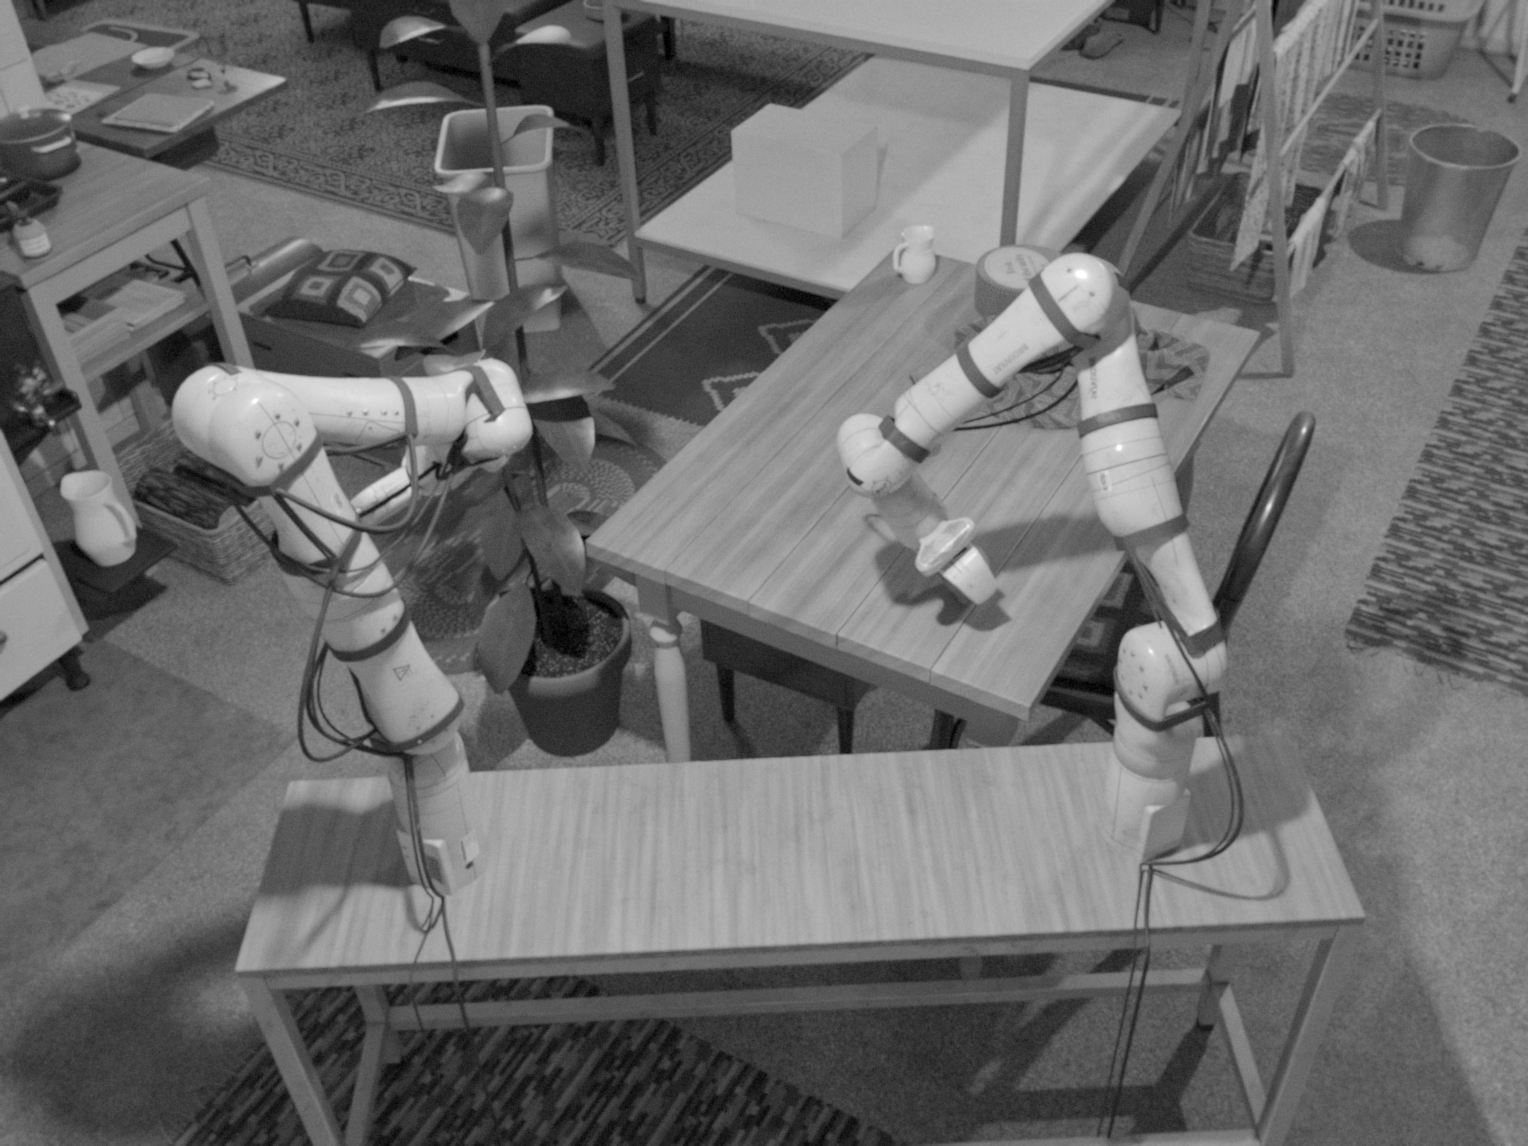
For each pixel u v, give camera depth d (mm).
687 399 3764
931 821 1834
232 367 1322
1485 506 3310
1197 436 2299
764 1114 2236
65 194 3049
